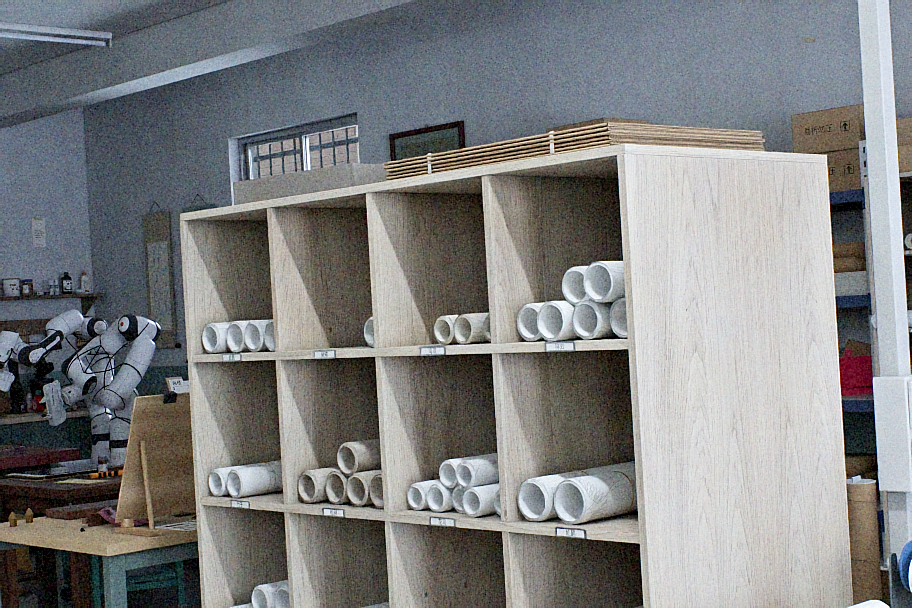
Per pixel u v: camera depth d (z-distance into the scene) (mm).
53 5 7475
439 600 2744
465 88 7625
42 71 8964
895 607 2509
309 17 7134
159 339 9702
